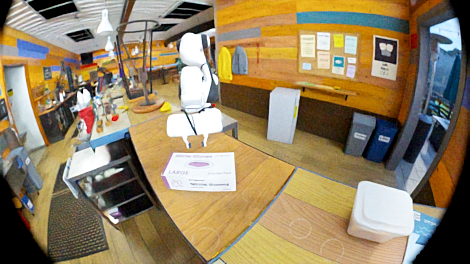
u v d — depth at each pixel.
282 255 0.191
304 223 0.265
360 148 1.550
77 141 2.042
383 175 1.082
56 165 1.142
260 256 0.198
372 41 1.302
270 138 2.390
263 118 3.238
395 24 0.911
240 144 0.665
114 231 0.711
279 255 0.193
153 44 9.789
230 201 0.372
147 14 3.796
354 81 1.677
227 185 0.401
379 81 1.372
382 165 1.247
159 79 10.173
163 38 9.715
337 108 2.002
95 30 3.257
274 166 0.508
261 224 0.288
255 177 0.464
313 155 1.891
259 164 0.527
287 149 2.122
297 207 0.321
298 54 2.261
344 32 1.578
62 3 0.909
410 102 0.861
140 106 1.130
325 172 1.519
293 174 0.454
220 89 4.065
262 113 3.223
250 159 0.559
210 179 0.389
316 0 1.715
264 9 2.447
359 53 1.504
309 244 0.201
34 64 1.131
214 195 0.394
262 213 0.322
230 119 1.194
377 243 0.104
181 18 5.074
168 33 8.023
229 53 3.336
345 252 0.137
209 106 1.120
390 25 0.984
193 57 0.662
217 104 4.283
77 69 5.306
